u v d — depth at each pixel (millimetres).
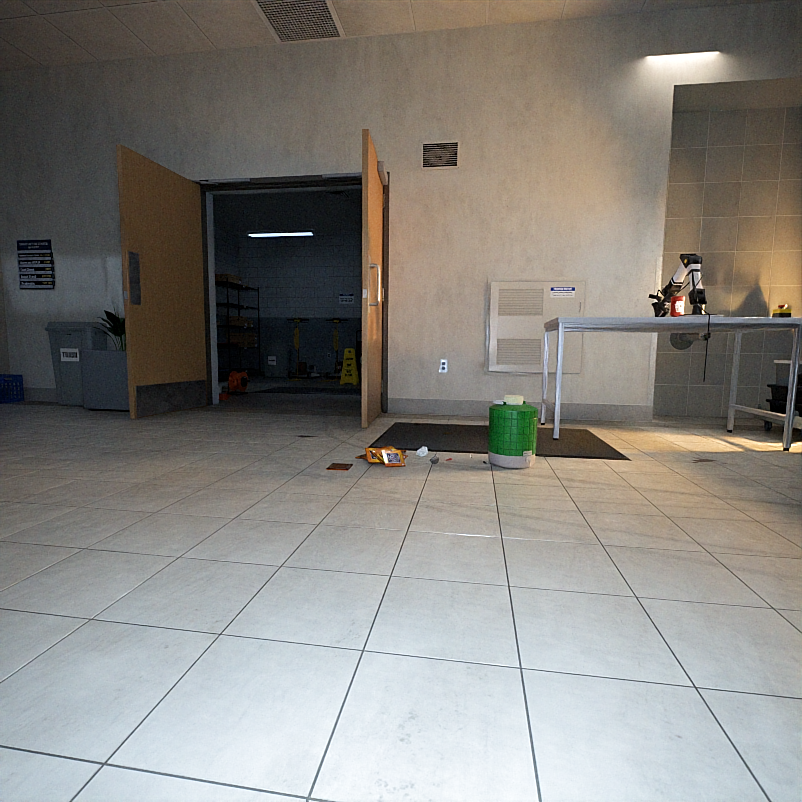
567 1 3530
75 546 1352
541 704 770
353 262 9098
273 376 8993
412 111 3972
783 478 2193
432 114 3950
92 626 967
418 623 995
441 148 3966
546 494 1904
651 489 1991
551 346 3989
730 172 4059
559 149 3828
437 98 3930
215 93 4214
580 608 1061
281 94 4125
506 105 3854
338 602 1073
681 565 1281
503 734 709
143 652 888
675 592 1136
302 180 4172
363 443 2886
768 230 4063
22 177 4599
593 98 3749
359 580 1177
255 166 4230
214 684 806
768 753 679
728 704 774
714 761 665
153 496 1813
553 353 3993
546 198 3884
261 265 9389
